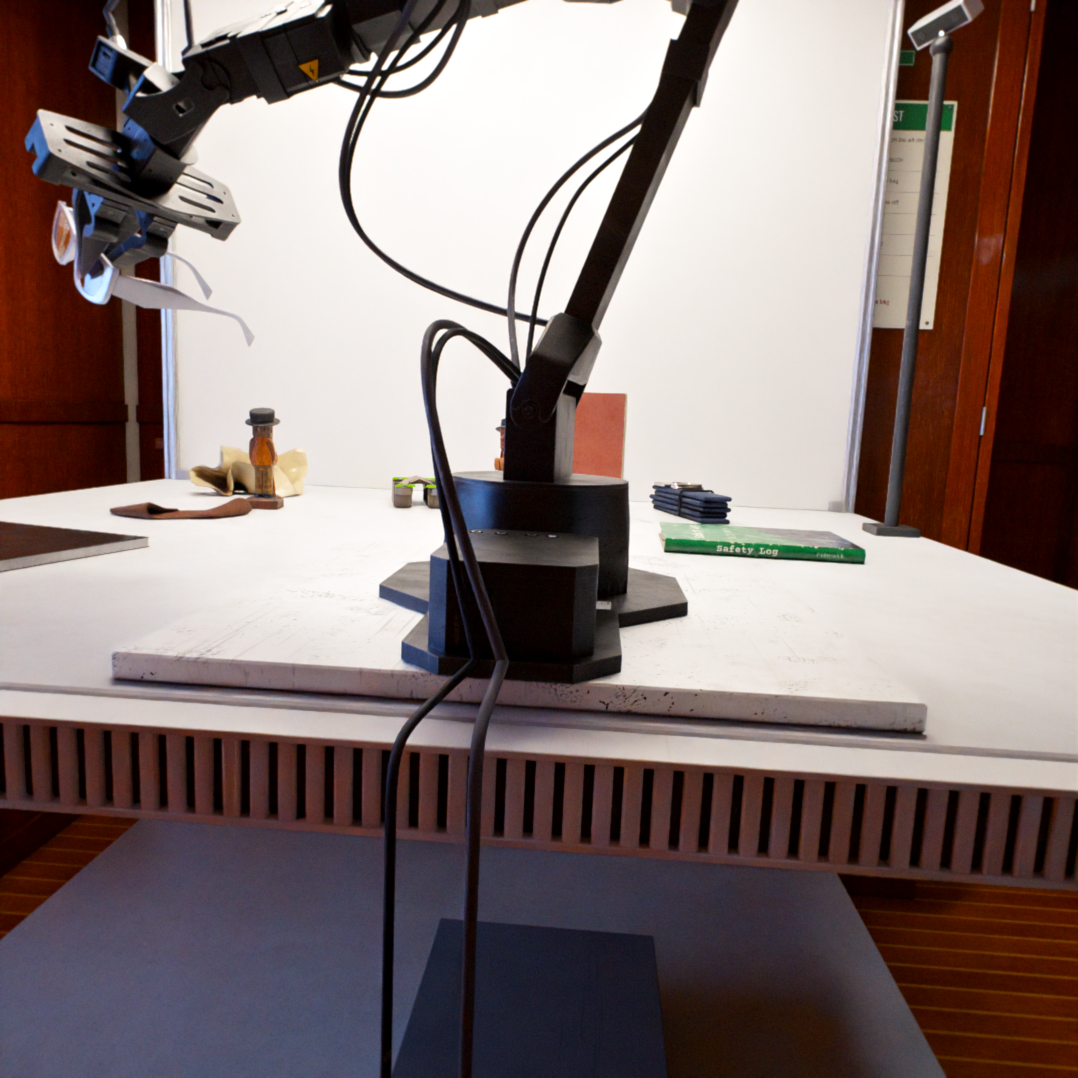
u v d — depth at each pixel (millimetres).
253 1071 910
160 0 1385
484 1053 813
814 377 1409
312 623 465
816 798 337
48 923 1152
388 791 309
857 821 340
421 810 350
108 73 607
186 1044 944
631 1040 839
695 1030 1001
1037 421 1912
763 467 1436
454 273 1428
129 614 525
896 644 533
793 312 1396
